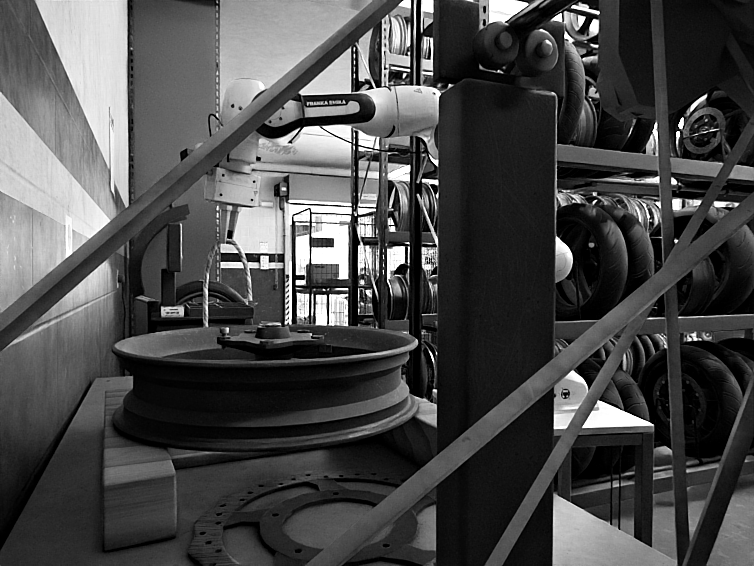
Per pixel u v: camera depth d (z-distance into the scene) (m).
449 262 0.285
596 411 1.207
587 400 0.114
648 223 4.611
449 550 0.286
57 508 0.644
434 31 0.278
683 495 0.127
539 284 0.290
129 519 0.551
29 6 0.742
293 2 4.451
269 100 0.088
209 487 0.708
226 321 2.824
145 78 3.636
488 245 0.277
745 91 0.179
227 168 1.191
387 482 0.717
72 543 0.561
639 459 1.110
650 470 1.105
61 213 0.990
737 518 2.397
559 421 1.124
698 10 0.154
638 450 1.114
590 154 2.277
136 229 0.078
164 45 3.676
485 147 0.275
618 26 0.155
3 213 0.608
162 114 3.680
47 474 0.752
